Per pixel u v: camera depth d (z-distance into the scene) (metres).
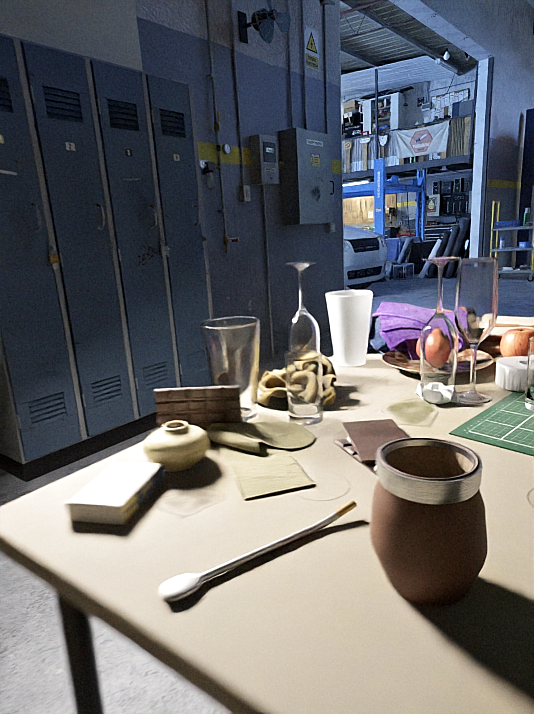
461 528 0.339
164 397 0.691
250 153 3.709
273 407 0.797
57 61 2.091
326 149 4.192
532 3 8.769
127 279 2.455
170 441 0.584
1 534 0.497
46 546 0.470
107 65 2.264
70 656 0.567
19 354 2.086
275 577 0.407
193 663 0.334
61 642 1.323
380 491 0.369
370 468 0.571
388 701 0.298
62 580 0.428
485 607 0.364
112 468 0.574
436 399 0.766
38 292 2.120
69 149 2.163
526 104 9.391
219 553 0.441
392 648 0.334
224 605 0.380
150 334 2.598
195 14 3.195
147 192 2.494
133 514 0.513
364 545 0.440
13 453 2.209
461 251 8.940
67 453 2.358
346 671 0.319
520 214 9.471
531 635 0.339
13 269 2.032
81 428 2.345
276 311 4.165
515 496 0.503
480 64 7.842
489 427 0.665
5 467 2.331
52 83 2.083
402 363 0.980
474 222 8.388
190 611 0.377
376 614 0.362
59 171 2.139
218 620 0.366
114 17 2.766
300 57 4.061
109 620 0.390
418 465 0.405
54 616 1.415
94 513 0.500
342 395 0.834
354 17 9.664
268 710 0.298
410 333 1.015
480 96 7.934
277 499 0.523
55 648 1.306
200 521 0.492
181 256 2.706
